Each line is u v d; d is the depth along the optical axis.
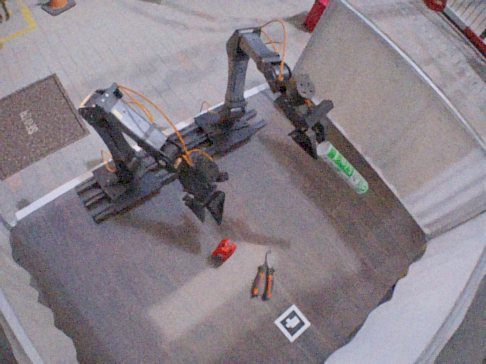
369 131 1.522
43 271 1.045
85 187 1.180
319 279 1.272
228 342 1.098
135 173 1.224
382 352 0.888
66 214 1.150
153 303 1.098
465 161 1.169
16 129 2.009
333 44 1.407
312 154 0.996
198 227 1.251
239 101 1.263
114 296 1.076
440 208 1.386
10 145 1.955
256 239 1.284
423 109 1.234
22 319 0.657
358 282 1.303
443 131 1.188
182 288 1.143
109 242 1.149
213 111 1.446
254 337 1.124
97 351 0.982
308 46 1.472
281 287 1.225
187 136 1.405
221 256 1.225
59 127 2.096
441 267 1.106
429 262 1.260
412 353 0.755
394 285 1.959
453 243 1.245
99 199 1.180
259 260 1.251
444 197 1.325
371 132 1.516
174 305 1.112
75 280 1.063
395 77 1.258
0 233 0.968
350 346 1.129
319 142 1.017
